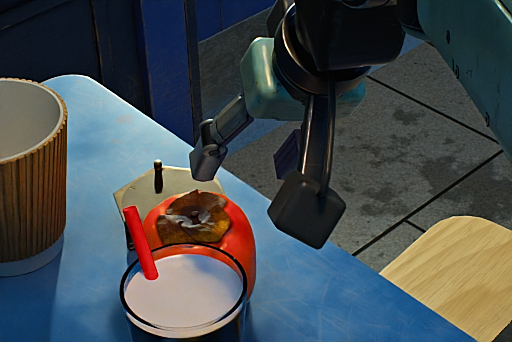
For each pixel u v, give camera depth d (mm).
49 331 745
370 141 2153
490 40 298
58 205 774
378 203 2005
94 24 1795
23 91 786
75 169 884
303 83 501
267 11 2132
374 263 1881
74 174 879
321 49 471
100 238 818
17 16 1676
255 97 521
